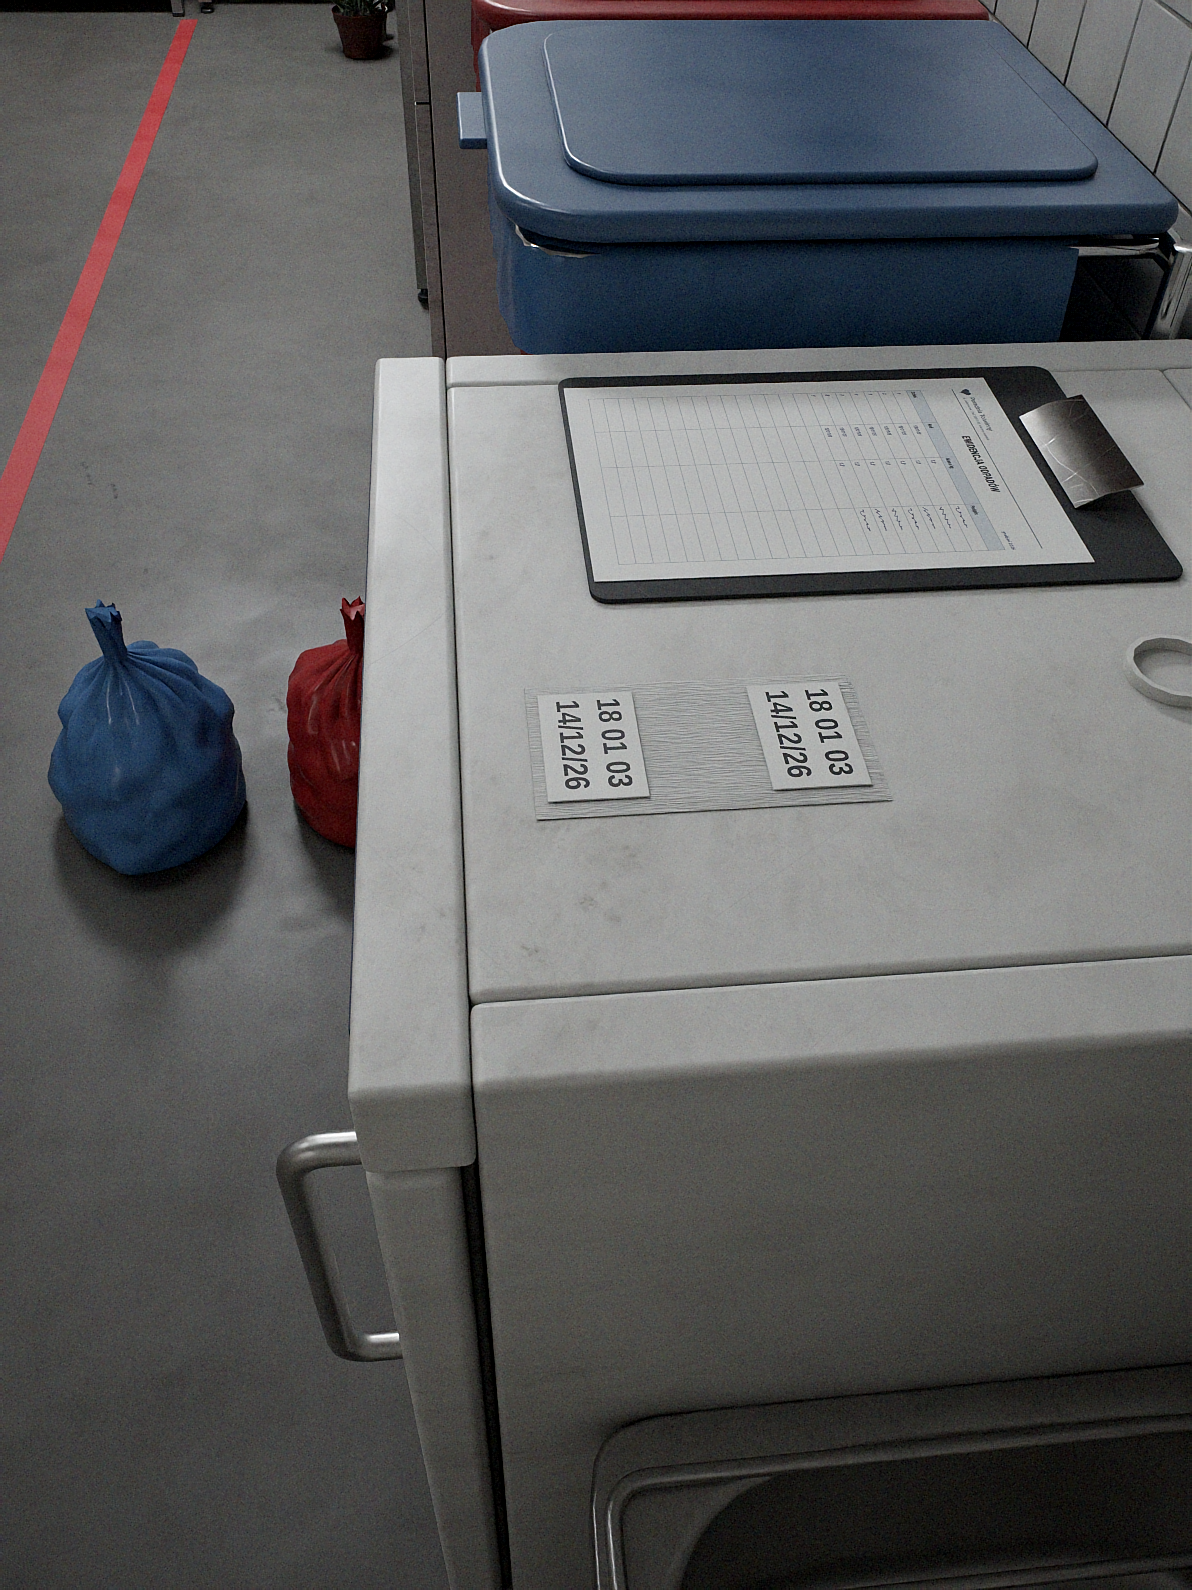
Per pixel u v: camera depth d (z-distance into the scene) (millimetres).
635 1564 676
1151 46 1006
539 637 660
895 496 751
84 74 3642
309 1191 608
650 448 780
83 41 3836
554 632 663
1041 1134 546
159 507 2197
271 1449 1178
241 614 2005
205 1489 1153
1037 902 548
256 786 1752
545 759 596
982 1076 508
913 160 902
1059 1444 714
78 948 1558
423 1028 496
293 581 2066
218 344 2592
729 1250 594
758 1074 491
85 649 1938
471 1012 505
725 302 893
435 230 1688
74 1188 1346
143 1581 1103
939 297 907
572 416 803
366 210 3058
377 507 736
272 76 3673
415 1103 481
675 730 614
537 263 877
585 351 907
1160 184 906
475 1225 595
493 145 924
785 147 912
